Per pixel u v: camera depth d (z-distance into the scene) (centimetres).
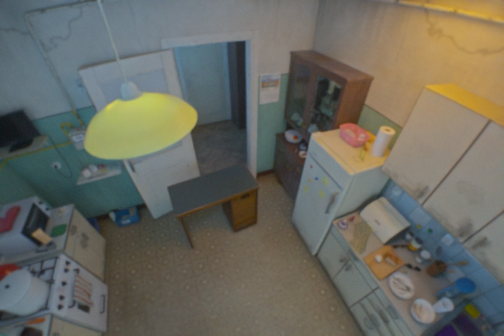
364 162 159.5
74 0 135.1
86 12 143.0
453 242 139.2
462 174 102.1
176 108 50.9
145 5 155.2
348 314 206.7
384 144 154.6
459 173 103.5
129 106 46.1
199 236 274.9
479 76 101.8
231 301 218.6
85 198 256.9
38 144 176.9
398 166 140.8
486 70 97.8
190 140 260.2
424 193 126.6
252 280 234.8
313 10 203.6
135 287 226.5
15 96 158.3
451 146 104.2
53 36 144.1
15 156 186.2
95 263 216.7
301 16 204.2
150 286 228.0
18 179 199.5
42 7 129.6
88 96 184.1
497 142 83.4
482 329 120.3
